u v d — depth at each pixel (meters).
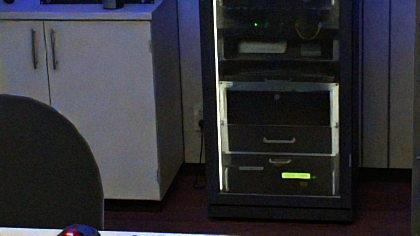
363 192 4.991
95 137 4.715
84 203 3.019
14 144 3.002
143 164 4.717
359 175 5.118
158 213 4.852
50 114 2.985
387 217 4.721
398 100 4.975
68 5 4.670
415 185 3.726
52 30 4.562
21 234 2.816
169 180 4.928
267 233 4.612
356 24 4.643
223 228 4.676
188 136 5.199
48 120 2.985
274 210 4.664
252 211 4.683
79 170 3.001
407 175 5.079
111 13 4.515
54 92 4.683
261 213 4.679
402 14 4.852
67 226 3.036
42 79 4.673
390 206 4.831
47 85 4.678
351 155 4.519
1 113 2.995
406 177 5.083
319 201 4.599
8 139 3.002
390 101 4.983
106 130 4.697
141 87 4.610
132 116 4.657
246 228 4.668
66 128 2.987
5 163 3.015
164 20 4.768
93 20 4.554
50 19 4.569
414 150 3.684
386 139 5.041
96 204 3.024
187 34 5.045
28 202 3.030
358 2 4.780
